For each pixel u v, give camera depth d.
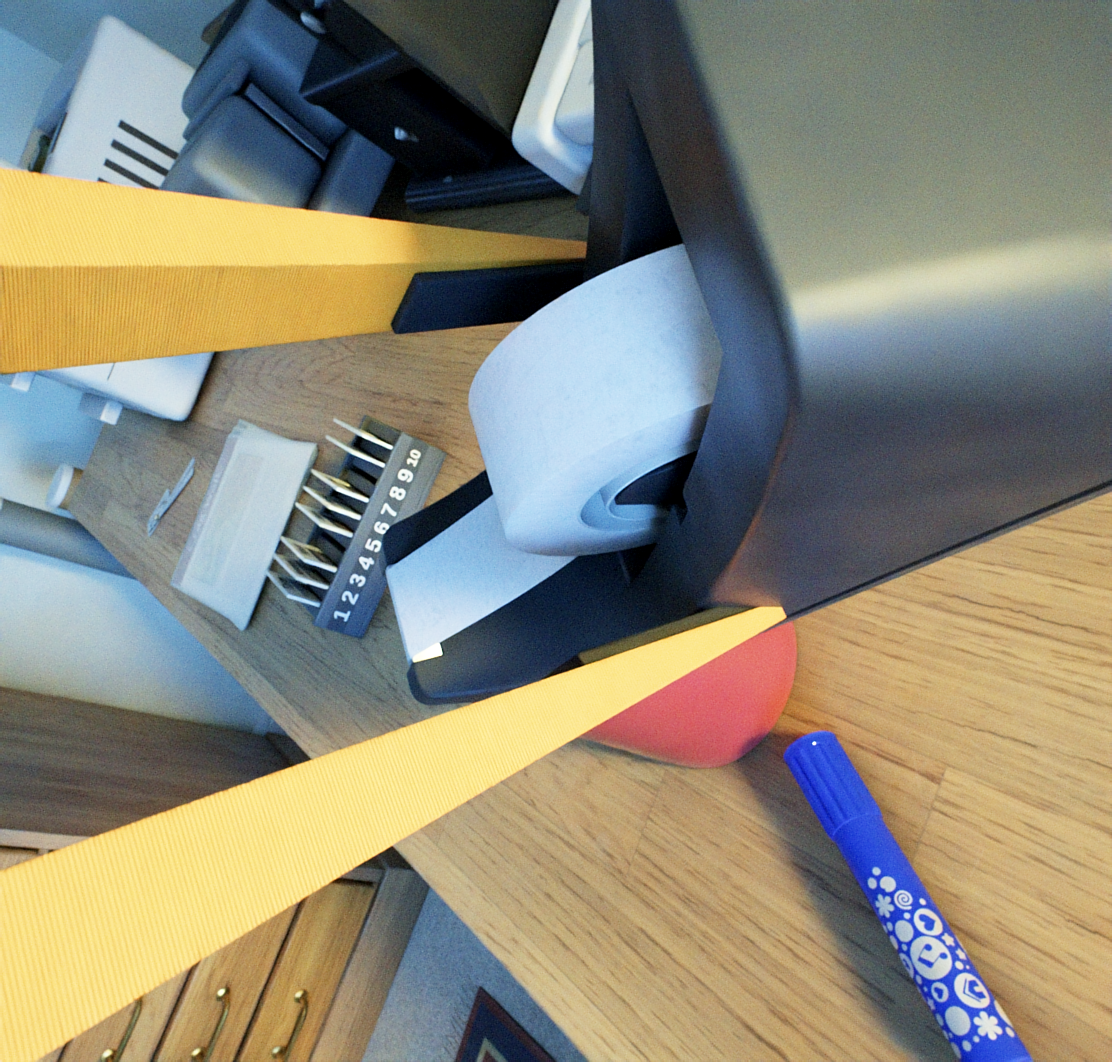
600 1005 0.365
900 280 0.059
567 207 0.577
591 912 0.382
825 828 0.300
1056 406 0.067
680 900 0.351
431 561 0.182
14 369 0.113
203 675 2.140
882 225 0.060
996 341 0.061
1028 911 0.265
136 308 0.111
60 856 0.079
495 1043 1.476
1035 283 0.060
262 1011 1.581
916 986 0.281
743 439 0.081
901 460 0.074
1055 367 0.063
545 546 0.137
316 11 0.516
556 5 0.525
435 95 0.603
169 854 0.082
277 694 0.670
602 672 0.110
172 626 2.083
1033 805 0.272
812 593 0.120
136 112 0.976
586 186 0.500
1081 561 0.283
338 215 0.121
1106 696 0.267
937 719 0.299
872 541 0.098
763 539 0.093
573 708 0.106
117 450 1.279
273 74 0.712
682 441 0.111
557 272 0.136
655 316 0.105
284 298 0.120
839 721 0.324
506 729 0.101
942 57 0.063
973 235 0.060
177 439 1.079
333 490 0.627
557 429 0.109
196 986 1.510
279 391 0.873
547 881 0.406
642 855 0.371
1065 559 0.286
